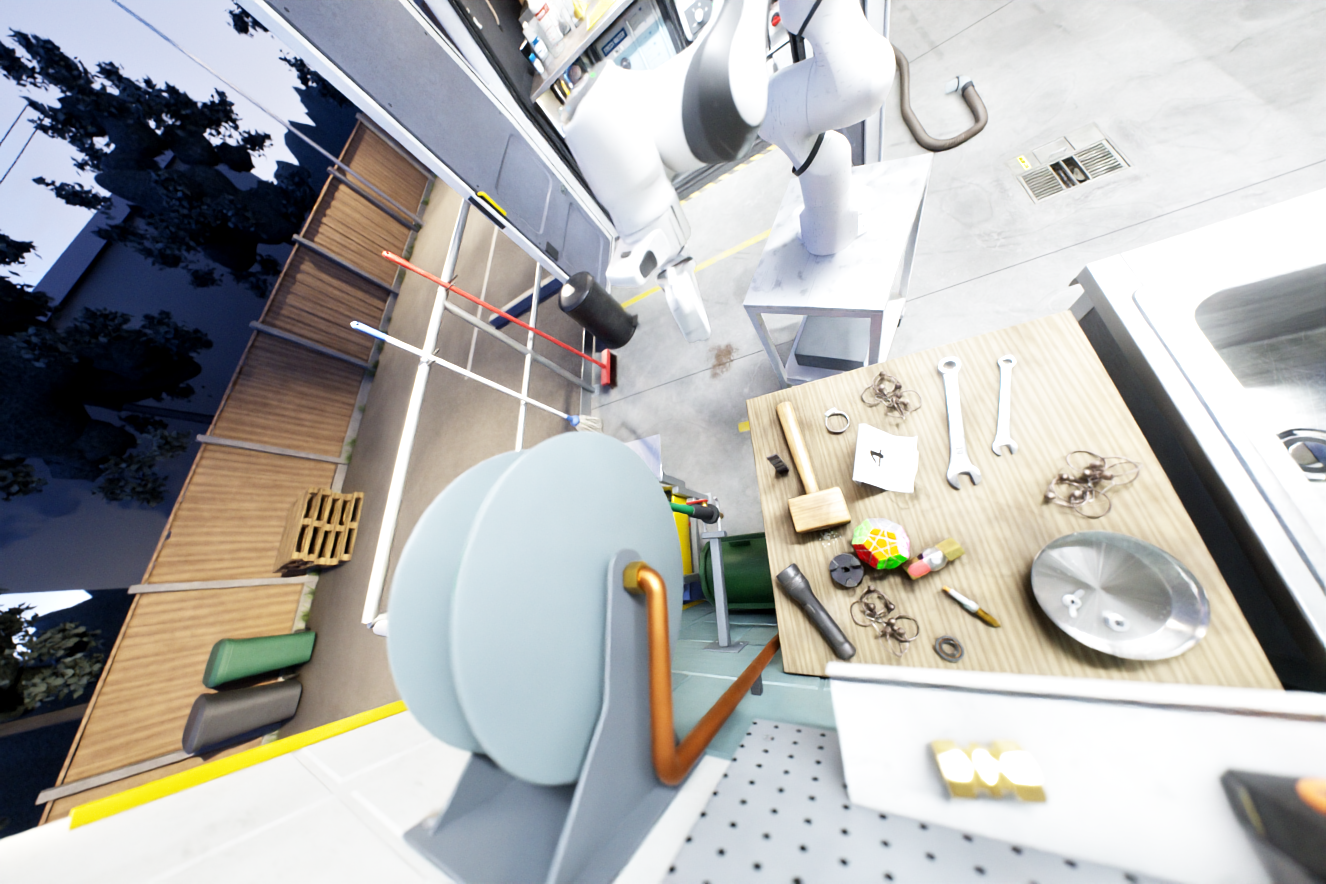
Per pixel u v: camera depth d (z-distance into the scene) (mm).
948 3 1667
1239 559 364
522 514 262
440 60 1470
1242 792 152
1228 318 446
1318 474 439
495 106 1728
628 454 416
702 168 2358
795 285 872
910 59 1699
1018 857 184
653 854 233
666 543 452
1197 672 344
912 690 238
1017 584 439
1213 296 404
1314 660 308
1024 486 462
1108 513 411
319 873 226
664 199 363
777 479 654
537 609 255
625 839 241
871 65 490
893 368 596
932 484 521
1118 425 427
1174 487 424
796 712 428
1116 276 451
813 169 663
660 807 271
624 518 380
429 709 254
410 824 270
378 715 473
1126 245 1066
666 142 342
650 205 359
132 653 4154
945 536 495
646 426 1974
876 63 488
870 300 758
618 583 318
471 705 199
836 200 719
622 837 243
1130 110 1150
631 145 316
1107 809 179
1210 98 1041
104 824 275
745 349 1761
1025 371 494
